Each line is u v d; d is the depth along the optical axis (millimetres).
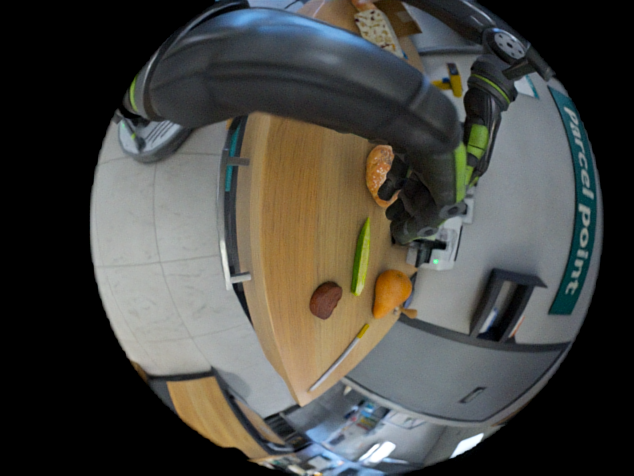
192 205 589
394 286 234
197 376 403
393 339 663
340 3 71
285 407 1197
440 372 469
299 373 157
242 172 197
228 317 790
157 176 374
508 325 256
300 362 157
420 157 65
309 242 147
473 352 384
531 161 251
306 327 159
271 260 118
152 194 365
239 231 218
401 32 192
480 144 111
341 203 173
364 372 799
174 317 449
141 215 313
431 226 72
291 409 1239
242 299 494
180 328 465
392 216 124
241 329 865
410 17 118
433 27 286
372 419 1345
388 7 97
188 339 492
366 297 263
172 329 406
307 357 166
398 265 366
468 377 355
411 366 582
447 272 510
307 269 150
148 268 348
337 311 201
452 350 456
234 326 821
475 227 438
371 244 240
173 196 484
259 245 111
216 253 737
